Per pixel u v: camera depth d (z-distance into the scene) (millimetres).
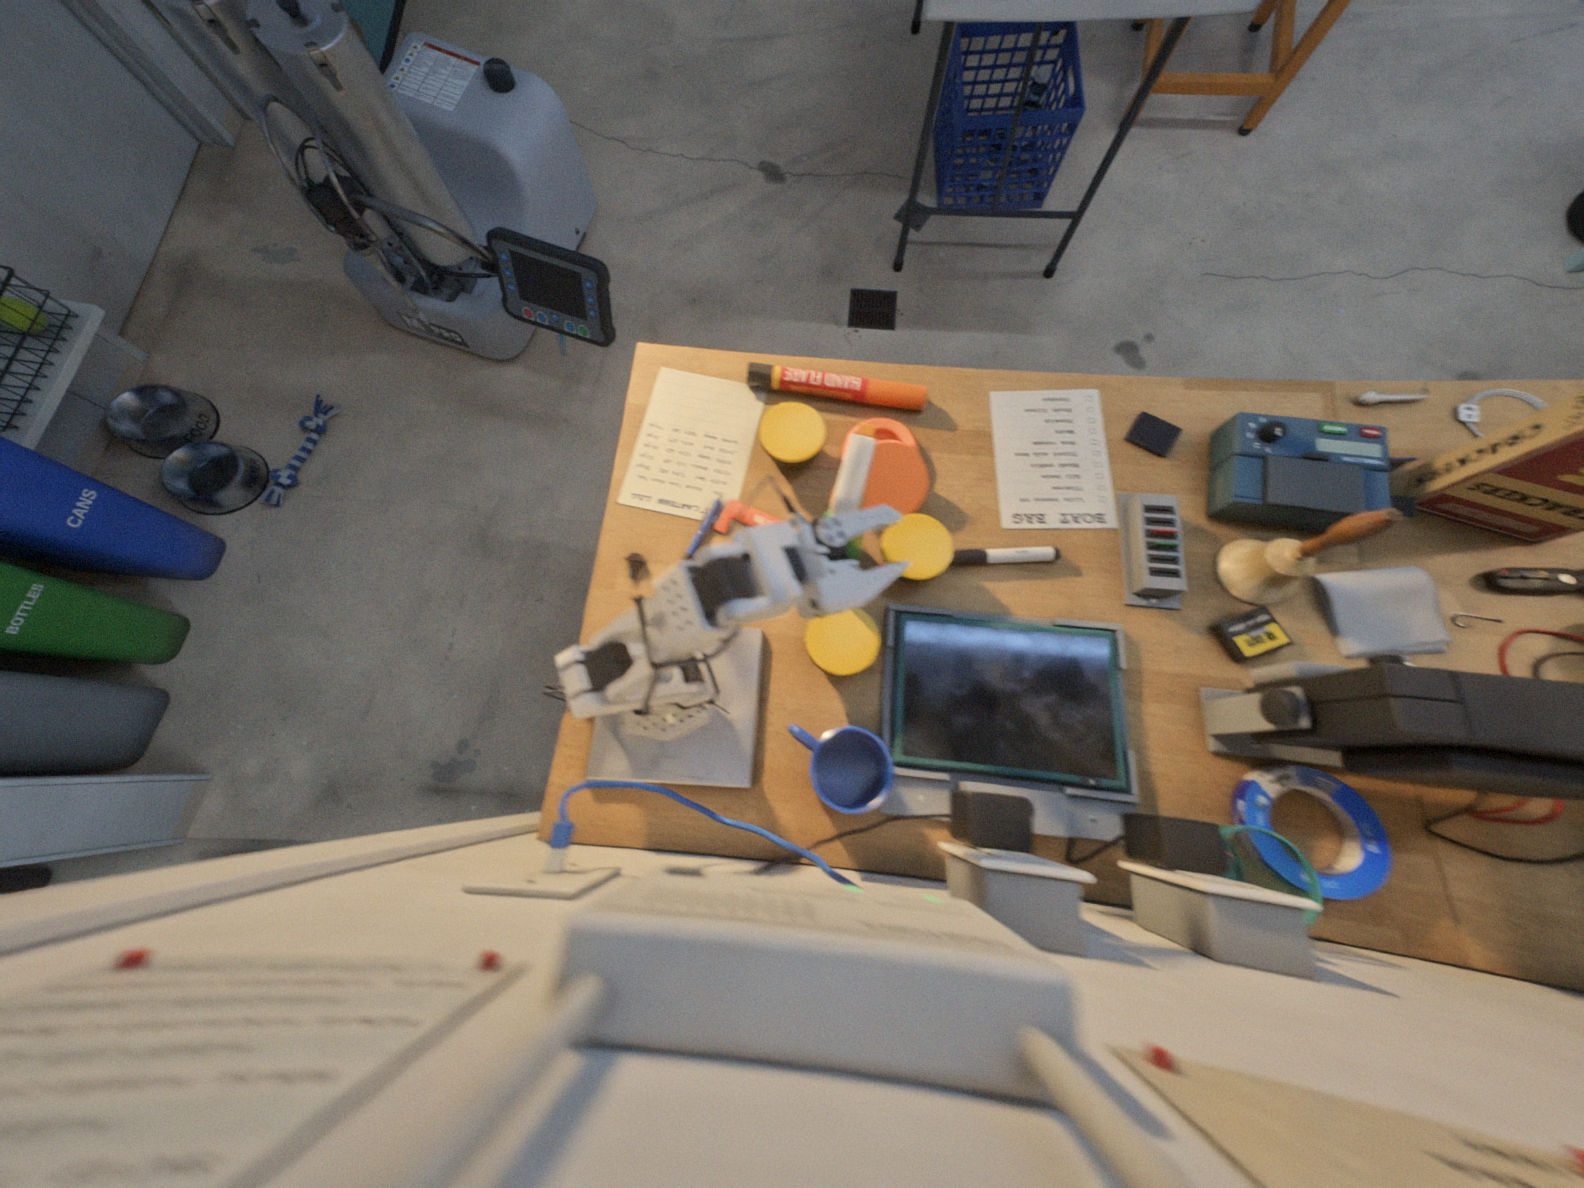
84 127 1866
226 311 1962
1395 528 778
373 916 348
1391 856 673
